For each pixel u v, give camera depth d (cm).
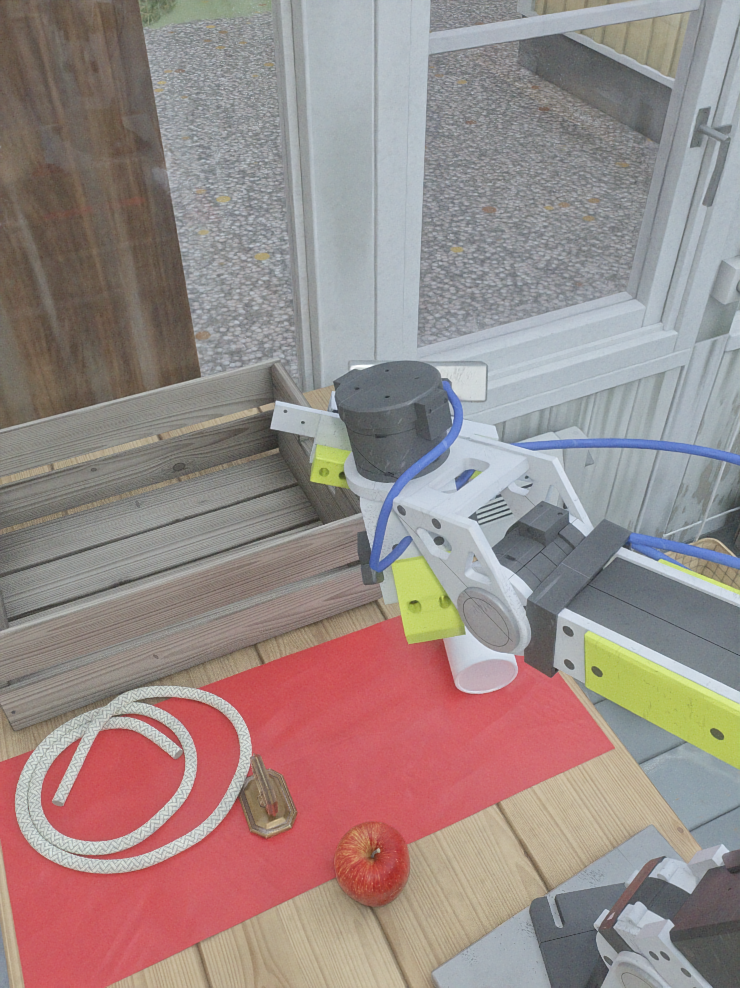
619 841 79.8
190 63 459.0
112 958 72.9
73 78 144.4
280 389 107.3
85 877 77.7
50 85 141.5
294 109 107.5
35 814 80.7
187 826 80.8
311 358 132.5
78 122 148.4
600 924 59.5
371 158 112.6
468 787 83.5
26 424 99.7
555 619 44.5
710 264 152.2
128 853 79.1
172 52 471.6
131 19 149.4
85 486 108.2
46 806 82.4
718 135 132.7
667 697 40.9
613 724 175.1
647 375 164.1
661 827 80.8
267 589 89.5
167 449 110.0
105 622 82.6
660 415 175.3
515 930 73.0
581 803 82.4
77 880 77.5
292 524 108.0
